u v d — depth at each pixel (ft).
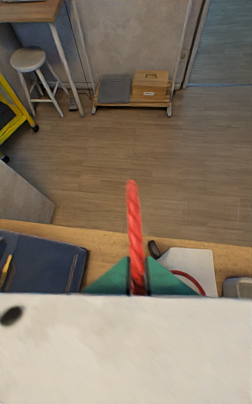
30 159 5.387
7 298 0.212
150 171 4.902
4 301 0.208
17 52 4.895
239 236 4.102
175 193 4.611
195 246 1.350
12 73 5.101
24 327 0.180
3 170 2.871
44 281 1.215
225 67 6.138
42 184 5.031
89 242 1.425
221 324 0.172
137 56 5.216
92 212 4.604
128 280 0.328
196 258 1.315
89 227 4.466
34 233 1.489
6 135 4.958
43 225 1.509
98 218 4.533
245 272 1.260
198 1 4.095
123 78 5.673
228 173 4.696
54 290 1.190
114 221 4.471
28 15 3.595
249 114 5.337
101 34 4.849
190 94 5.826
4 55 4.801
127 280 0.328
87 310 0.192
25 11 3.656
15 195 3.195
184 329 0.170
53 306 0.199
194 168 4.829
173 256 1.327
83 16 4.567
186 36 4.667
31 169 5.250
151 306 0.193
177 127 5.378
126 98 5.342
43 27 4.893
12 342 0.168
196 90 5.868
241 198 4.423
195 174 4.761
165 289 0.298
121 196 4.701
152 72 5.176
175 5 4.189
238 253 1.308
